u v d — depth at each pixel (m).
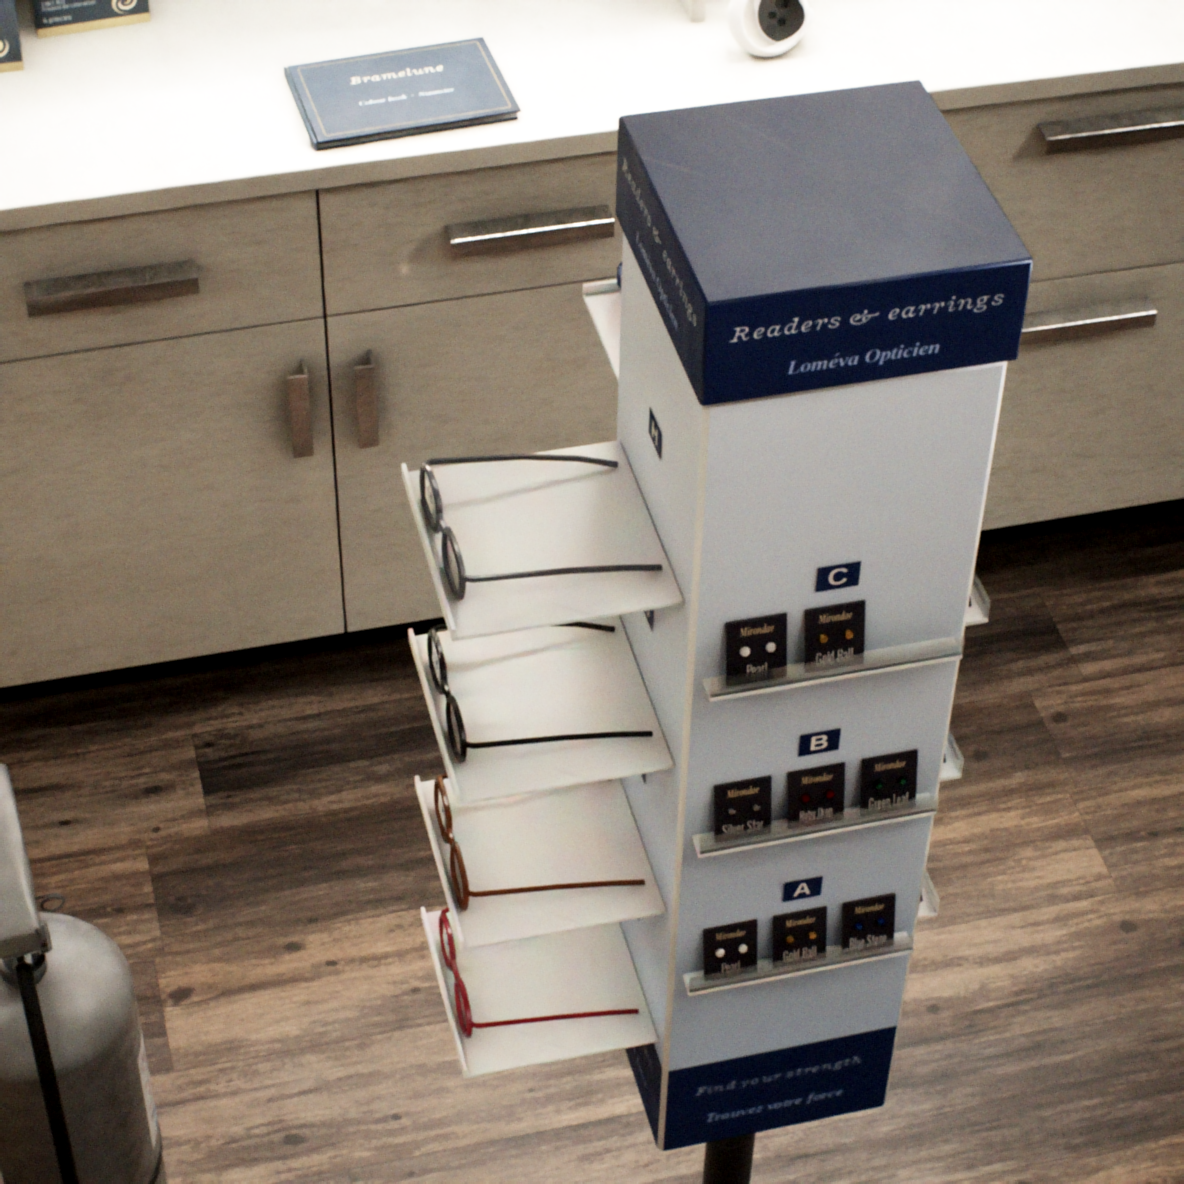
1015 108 3.208
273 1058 3.147
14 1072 2.398
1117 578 3.789
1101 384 3.568
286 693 3.592
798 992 2.046
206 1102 3.098
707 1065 2.084
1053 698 3.611
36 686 3.564
